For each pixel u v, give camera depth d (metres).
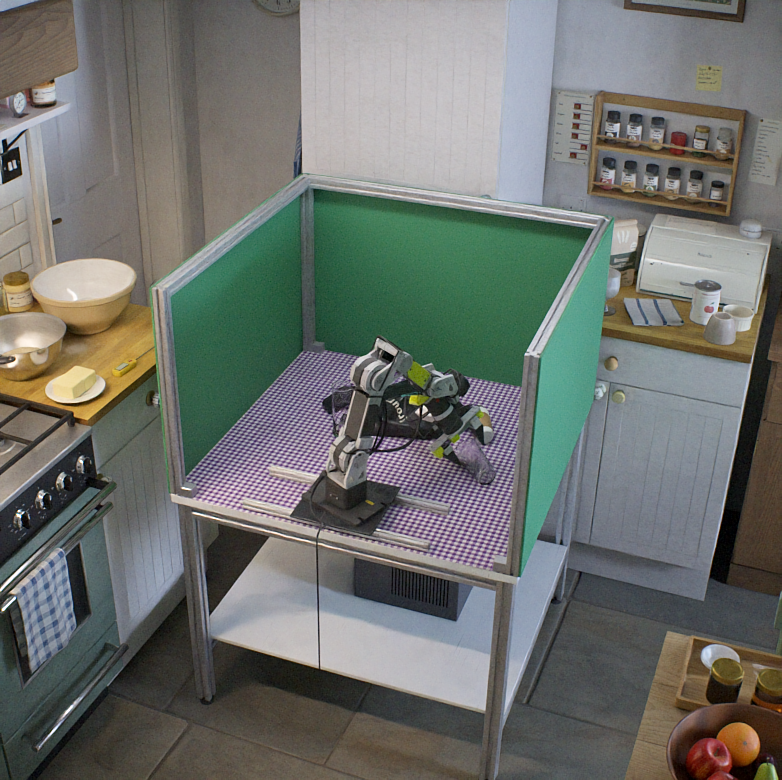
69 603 2.617
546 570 3.291
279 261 3.140
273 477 2.834
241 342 2.999
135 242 4.127
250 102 3.955
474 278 3.152
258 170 4.067
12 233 3.204
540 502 2.578
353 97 3.162
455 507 2.735
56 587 2.557
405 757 2.955
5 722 2.557
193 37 3.922
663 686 2.145
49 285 3.129
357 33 3.071
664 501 3.357
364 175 3.260
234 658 3.274
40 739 2.621
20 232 3.237
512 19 2.949
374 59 3.087
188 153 4.054
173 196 4.025
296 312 3.325
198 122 4.074
